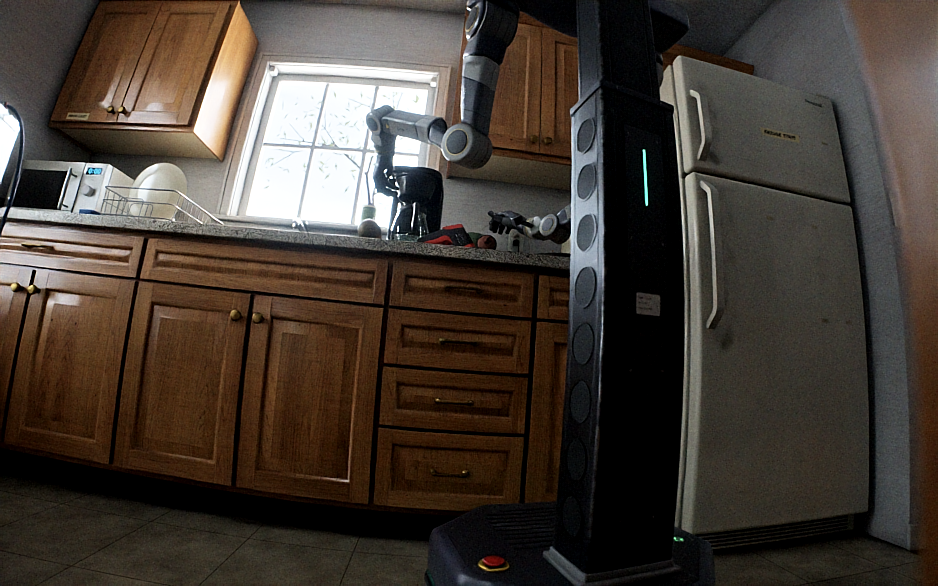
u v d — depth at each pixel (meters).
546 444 1.263
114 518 0.980
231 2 1.759
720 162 1.336
